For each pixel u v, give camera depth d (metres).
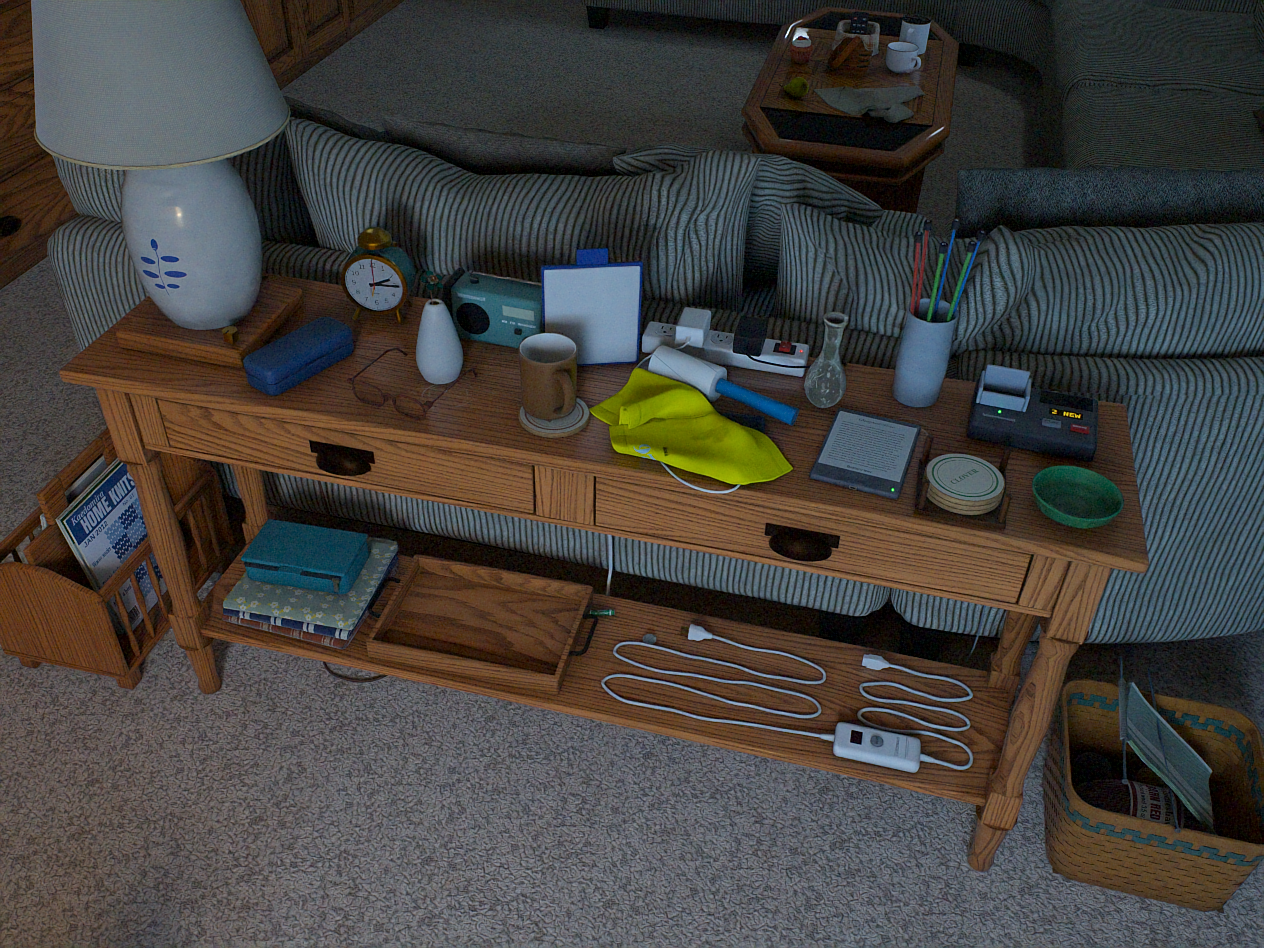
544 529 2.201
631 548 2.172
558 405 1.573
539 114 4.382
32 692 2.129
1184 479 1.859
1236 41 3.702
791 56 3.678
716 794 1.981
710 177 1.866
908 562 1.532
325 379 1.669
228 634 2.020
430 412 1.611
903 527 1.459
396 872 1.853
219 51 1.455
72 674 2.164
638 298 1.642
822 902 1.828
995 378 1.619
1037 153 4.180
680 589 2.373
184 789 1.969
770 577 2.129
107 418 1.744
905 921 1.806
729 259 1.937
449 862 1.868
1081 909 1.831
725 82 4.691
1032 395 1.622
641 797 1.973
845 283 1.856
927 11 4.755
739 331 1.675
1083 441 1.539
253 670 2.179
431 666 1.955
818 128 3.351
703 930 1.786
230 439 1.714
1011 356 1.824
